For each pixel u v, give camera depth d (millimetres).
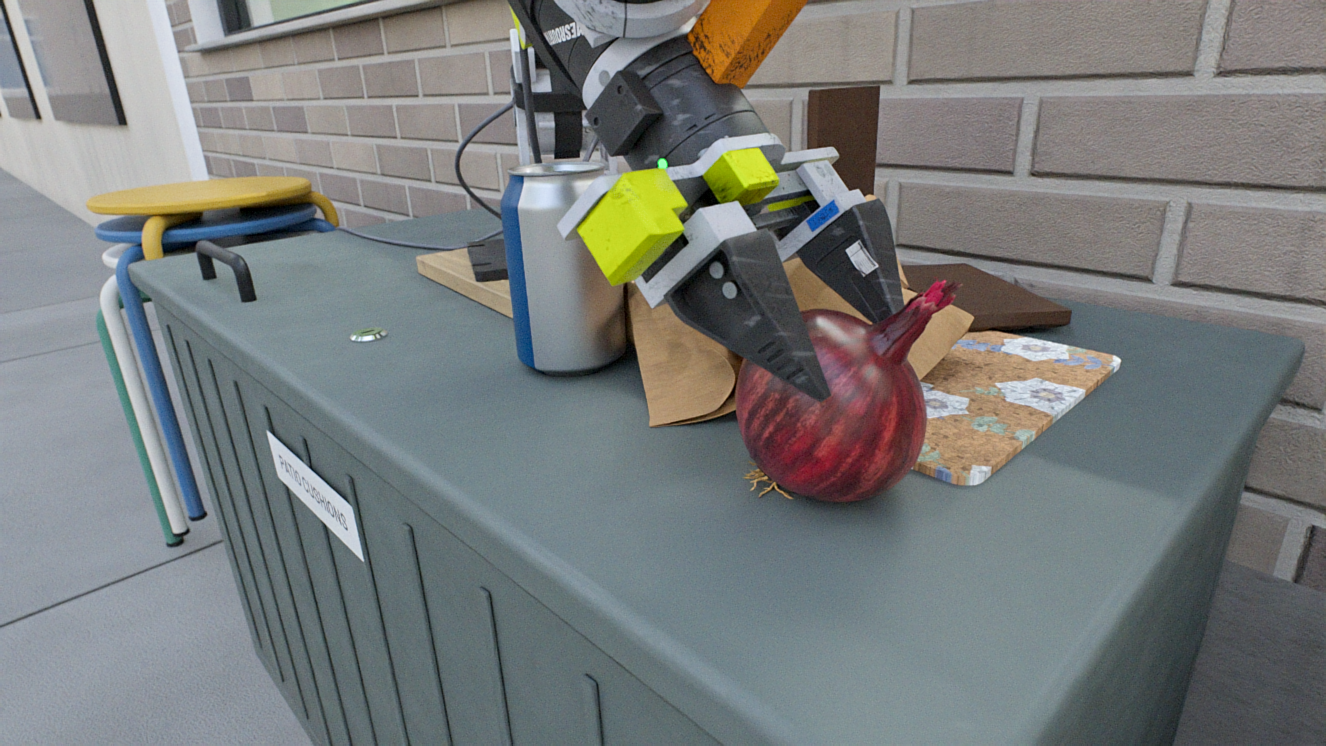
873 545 269
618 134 280
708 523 286
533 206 392
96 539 1252
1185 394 379
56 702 914
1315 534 490
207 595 1100
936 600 240
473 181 1139
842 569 256
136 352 2176
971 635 224
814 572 255
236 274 612
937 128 598
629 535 280
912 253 644
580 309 412
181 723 876
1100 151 519
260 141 1809
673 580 254
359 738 643
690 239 247
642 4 260
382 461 363
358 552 471
